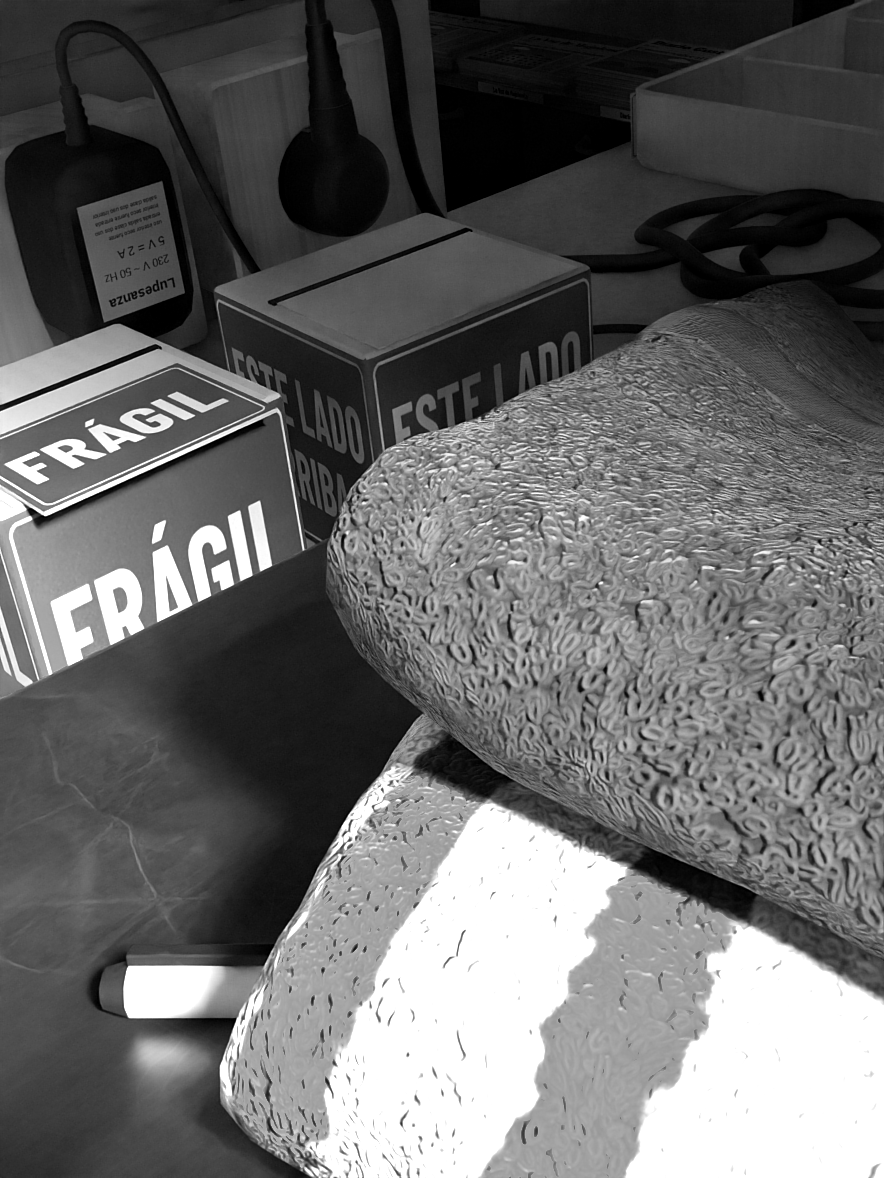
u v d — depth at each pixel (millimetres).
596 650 162
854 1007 159
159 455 337
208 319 594
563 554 167
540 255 421
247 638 297
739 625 159
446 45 2794
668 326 228
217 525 365
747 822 153
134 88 541
